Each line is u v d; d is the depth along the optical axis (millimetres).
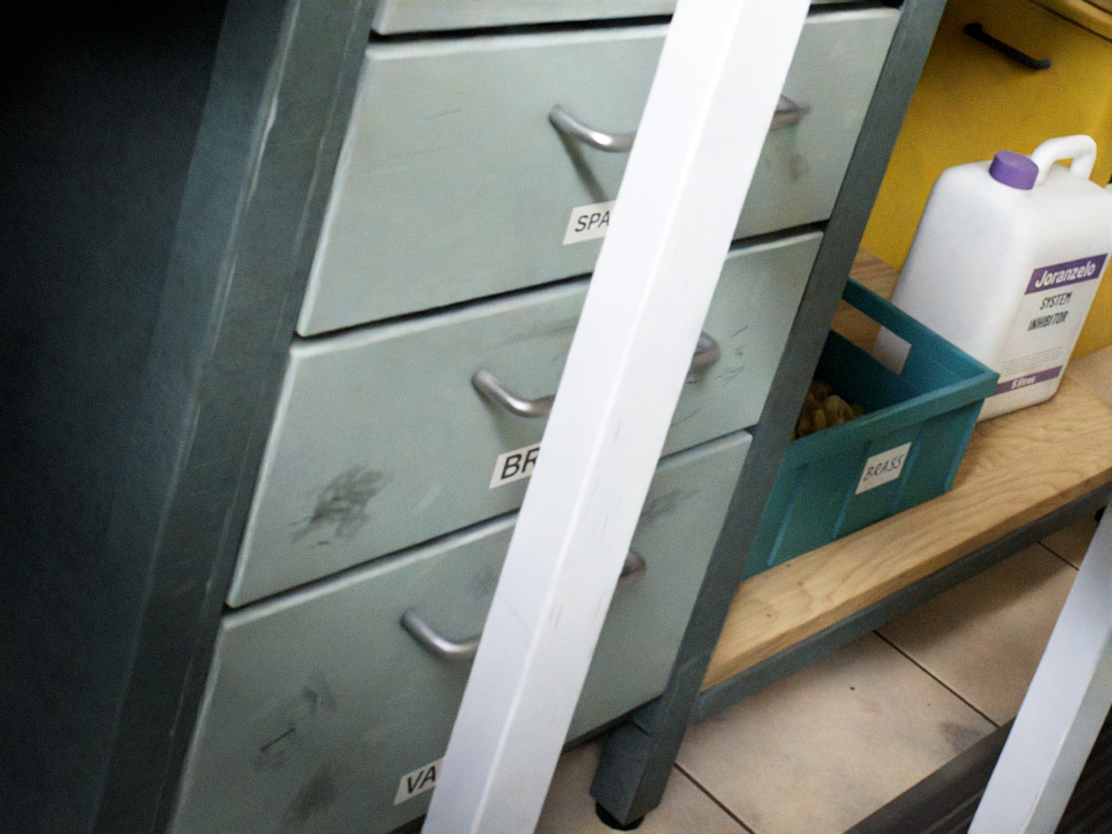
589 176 976
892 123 1201
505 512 1073
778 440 1273
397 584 1006
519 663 798
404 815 1115
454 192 900
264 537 905
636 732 1342
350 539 958
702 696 1355
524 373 1010
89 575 962
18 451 997
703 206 735
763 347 1197
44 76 958
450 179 894
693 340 766
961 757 1567
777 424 1262
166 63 892
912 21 1163
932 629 1731
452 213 906
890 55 1161
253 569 910
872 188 1218
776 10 712
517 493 1056
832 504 1521
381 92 832
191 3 876
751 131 732
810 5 1098
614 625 1208
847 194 1197
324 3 786
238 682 939
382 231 873
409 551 1013
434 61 849
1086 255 1828
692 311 758
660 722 1326
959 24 2203
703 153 722
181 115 887
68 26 942
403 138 856
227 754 958
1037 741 1126
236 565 906
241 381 848
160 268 906
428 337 934
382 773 1077
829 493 1508
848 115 1150
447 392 965
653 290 739
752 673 1398
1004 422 1852
